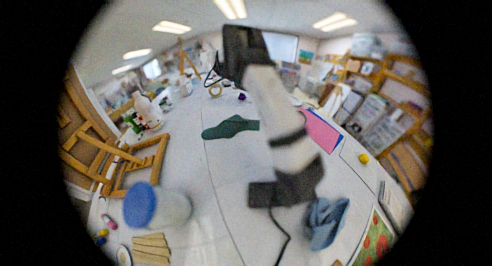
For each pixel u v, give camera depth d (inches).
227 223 5.34
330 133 13.20
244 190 7.82
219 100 23.02
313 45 80.14
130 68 85.96
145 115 11.02
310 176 3.67
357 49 23.19
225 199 7.07
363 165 7.13
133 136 12.78
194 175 8.71
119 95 84.77
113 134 6.35
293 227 4.66
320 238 2.77
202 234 4.28
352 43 29.26
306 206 5.91
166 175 8.11
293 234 4.16
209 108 19.96
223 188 7.92
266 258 2.84
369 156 7.95
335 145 11.11
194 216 5.44
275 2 26.48
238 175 9.05
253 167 9.76
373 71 21.25
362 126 38.45
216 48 106.62
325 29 40.64
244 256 3.08
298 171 3.50
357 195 4.71
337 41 44.59
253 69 4.74
